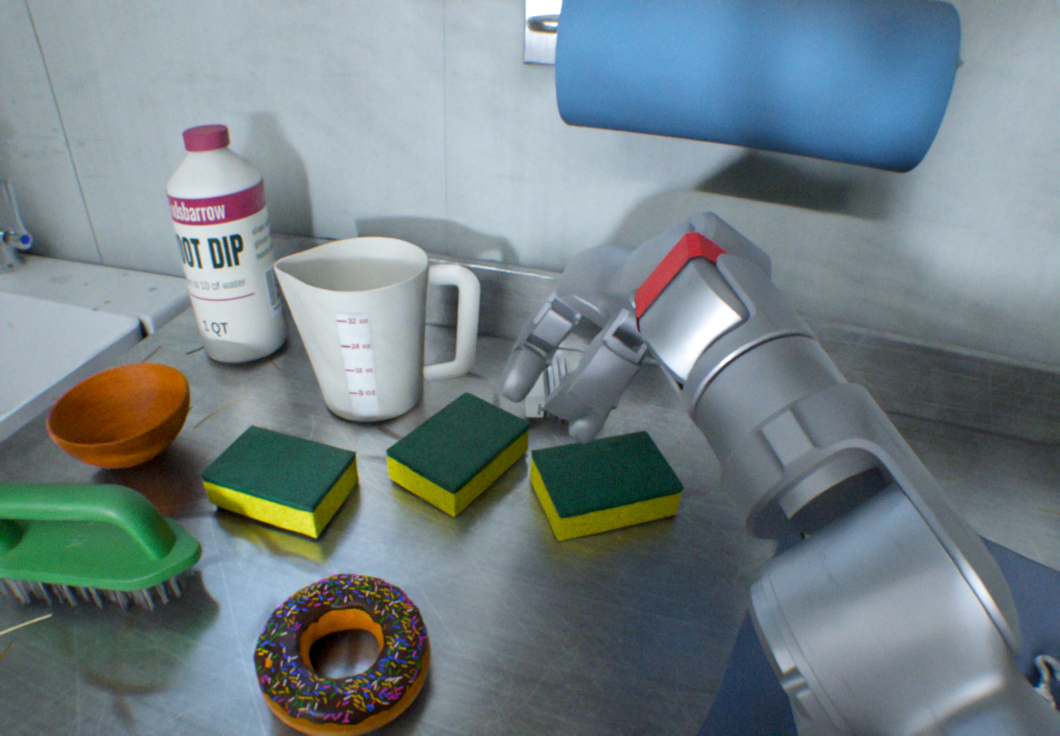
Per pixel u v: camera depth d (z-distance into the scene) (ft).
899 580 0.536
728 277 0.833
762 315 0.782
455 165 2.100
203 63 2.136
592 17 1.315
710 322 0.825
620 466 1.610
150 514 1.265
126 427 1.780
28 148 2.591
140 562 1.277
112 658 1.210
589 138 1.926
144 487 1.628
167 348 2.210
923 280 1.842
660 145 1.875
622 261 1.180
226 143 1.822
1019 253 1.705
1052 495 1.703
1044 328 1.792
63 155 2.554
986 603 0.503
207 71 2.150
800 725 0.580
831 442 0.653
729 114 1.349
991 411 1.913
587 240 2.115
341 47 1.976
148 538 1.254
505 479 1.717
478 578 1.443
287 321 2.387
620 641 1.316
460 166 2.098
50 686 1.145
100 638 1.246
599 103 1.425
